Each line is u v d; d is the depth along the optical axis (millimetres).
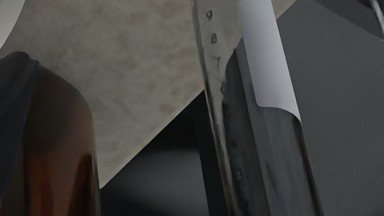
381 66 786
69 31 263
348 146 849
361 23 759
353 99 809
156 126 293
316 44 761
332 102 809
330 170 869
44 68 271
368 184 889
